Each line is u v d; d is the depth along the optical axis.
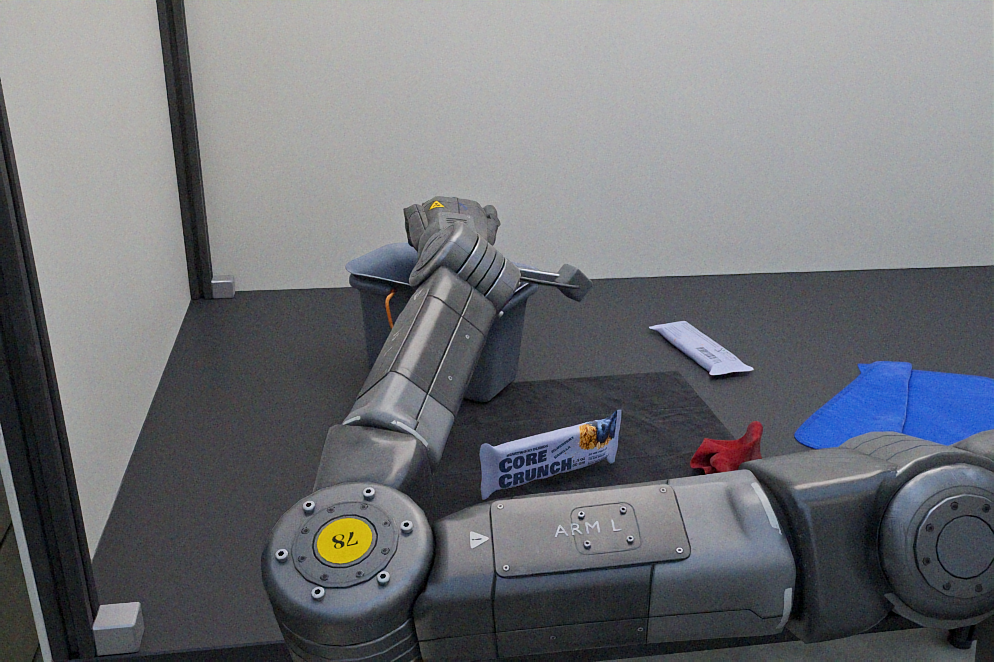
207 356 1.150
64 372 0.726
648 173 1.390
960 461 0.499
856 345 1.235
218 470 0.910
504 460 0.859
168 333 1.147
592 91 1.325
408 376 0.615
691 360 1.177
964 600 0.490
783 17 1.328
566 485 0.901
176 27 1.173
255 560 0.783
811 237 1.480
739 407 1.063
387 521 0.505
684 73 1.337
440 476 0.910
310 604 0.469
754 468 0.541
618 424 0.924
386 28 1.244
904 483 0.496
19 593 1.178
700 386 1.110
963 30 1.381
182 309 1.250
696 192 1.415
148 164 1.071
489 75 1.292
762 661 1.808
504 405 1.050
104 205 0.868
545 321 1.283
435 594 0.482
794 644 1.854
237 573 0.767
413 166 1.326
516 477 0.873
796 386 1.117
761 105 1.376
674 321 1.295
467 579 0.486
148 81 1.091
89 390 0.793
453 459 0.940
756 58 1.346
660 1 1.290
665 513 0.509
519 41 1.280
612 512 0.512
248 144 1.275
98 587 0.746
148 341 1.032
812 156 1.423
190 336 1.204
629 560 0.487
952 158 1.465
